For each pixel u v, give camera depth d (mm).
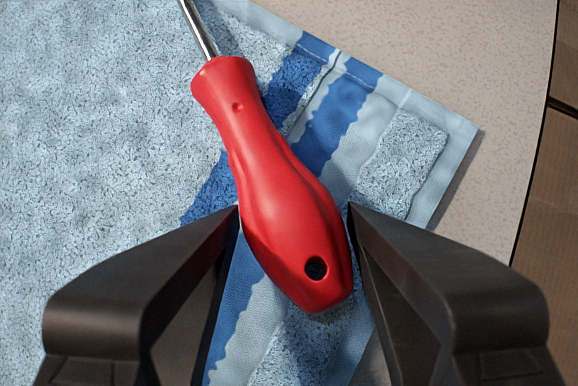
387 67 172
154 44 167
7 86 163
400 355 103
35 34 167
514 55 175
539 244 423
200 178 158
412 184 160
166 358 103
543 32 178
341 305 152
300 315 151
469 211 163
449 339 71
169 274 85
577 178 438
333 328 150
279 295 152
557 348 405
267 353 148
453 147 163
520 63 175
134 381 67
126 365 70
